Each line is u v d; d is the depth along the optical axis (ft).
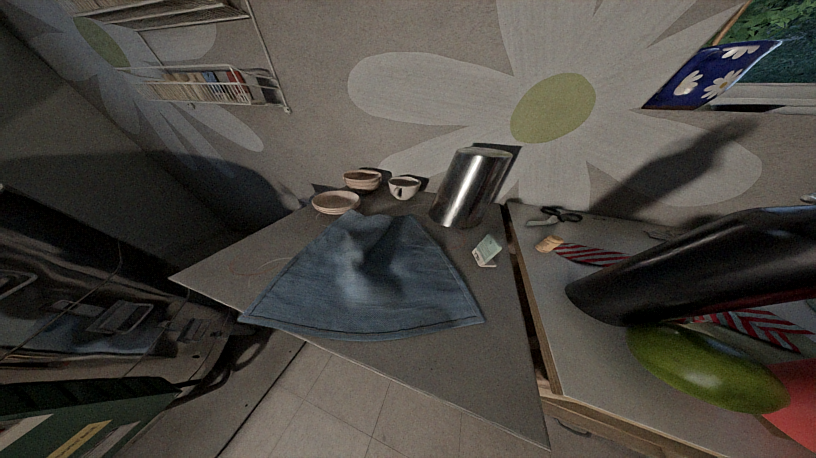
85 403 0.971
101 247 1.379
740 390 0.409
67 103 2.578
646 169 1.176
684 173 1.130
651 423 0.469
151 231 3.793
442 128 1.391
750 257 0.394
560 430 2.099
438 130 1.411
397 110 1.398
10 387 0.884
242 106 1.850
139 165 3.349
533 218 1.403
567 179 1.373
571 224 1.345
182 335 1.685
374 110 1.454
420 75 1.192
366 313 0.719
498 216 1.487
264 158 2.361
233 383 2.250
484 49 1.014
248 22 1.284
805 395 0.433
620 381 0.543
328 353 2.669
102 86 2.333
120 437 1.162
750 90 1.080
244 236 4.966
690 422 0.474
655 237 1.214
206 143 2.525
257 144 2.202
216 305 2.146
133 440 1.478
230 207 4.030
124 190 3.295
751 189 1.087
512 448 1.971
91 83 2.362
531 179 1.459
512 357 0.618
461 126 1.339
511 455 1.930
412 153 1.627
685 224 1.342
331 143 1.835
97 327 1.172
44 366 0.982
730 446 0.441
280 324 0.677
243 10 1.241
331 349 0.618
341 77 1.354
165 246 4.078
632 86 0.941
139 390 1.238
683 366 0.463
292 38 1.270
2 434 0.771
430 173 1.721
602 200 1.405
